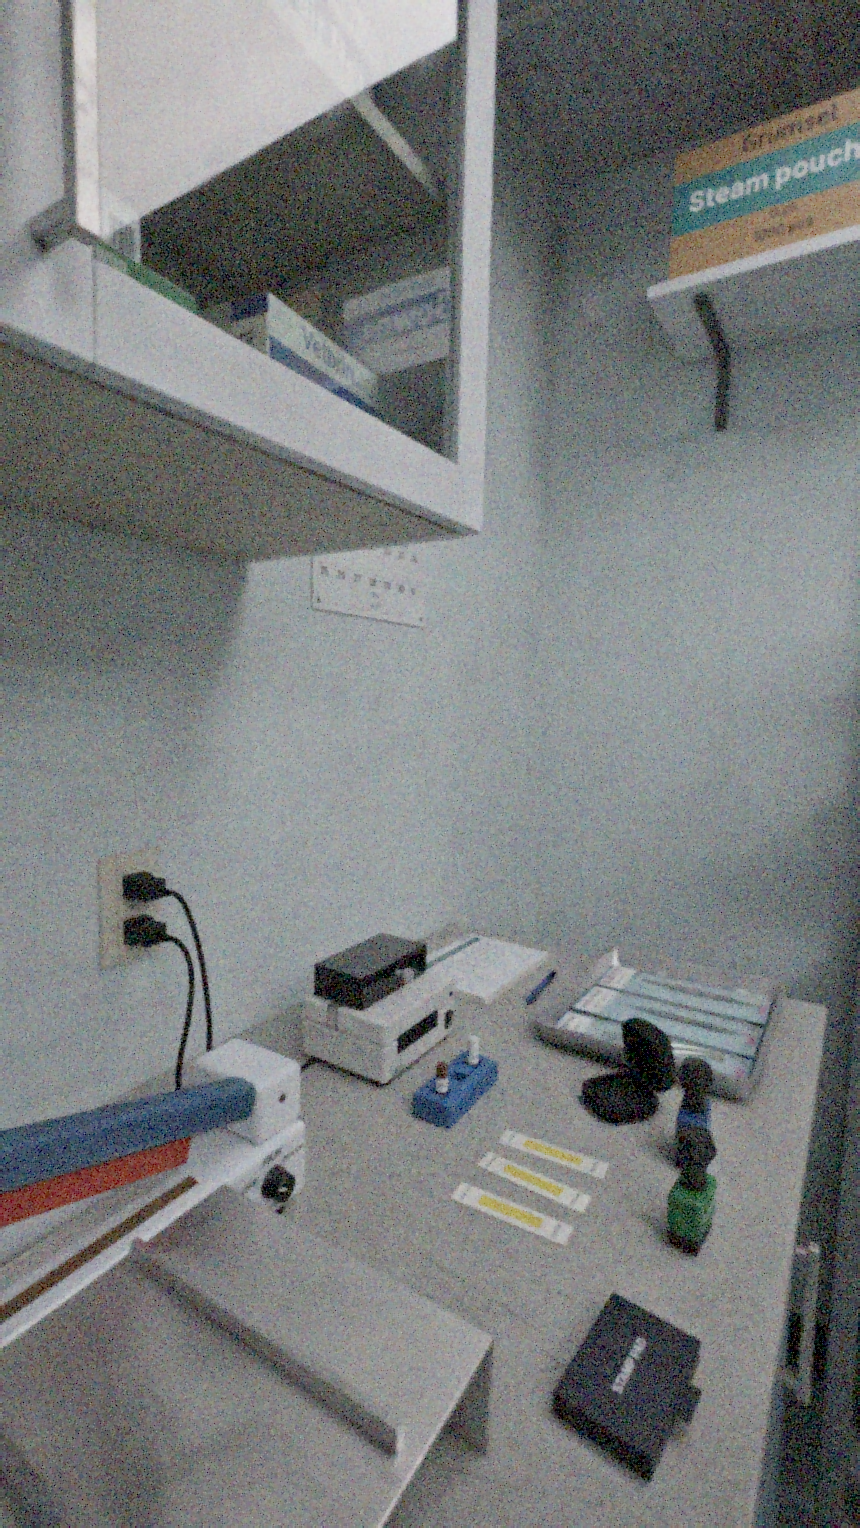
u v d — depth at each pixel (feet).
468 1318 1.568
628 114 4.221
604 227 4.812
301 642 3.037
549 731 5.268
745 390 4.407
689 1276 1.694
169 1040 2.580
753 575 4.450
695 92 4.059
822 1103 4.430
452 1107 2.250
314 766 3.160
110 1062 2.379
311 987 3.241
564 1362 1.469
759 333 4.180
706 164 3.686
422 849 3.983
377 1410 1.101
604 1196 1.960
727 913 4.665
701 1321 1.572
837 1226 3.313
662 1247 1.782
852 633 4.181
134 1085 2.465
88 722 2.233
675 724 4.768
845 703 4.223
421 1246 1.770
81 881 2.248
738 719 4.552
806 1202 4.517
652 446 4.733
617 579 4.918
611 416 4.868
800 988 4.456
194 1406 1.140
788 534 4.329
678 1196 1.766
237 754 2.769
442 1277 1.677
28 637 2.058
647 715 4.866
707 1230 1.815
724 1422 1.353
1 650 1.997
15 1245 1.461
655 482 4.737
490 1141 2.192
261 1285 1.375
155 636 2.420
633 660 4.894
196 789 2.611
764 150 3.543
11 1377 1.182
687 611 4.679
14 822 2.059
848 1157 3.268
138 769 2.398
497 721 4.680
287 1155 1.846
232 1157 1.750
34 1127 1.333
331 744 3.250
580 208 4.892
